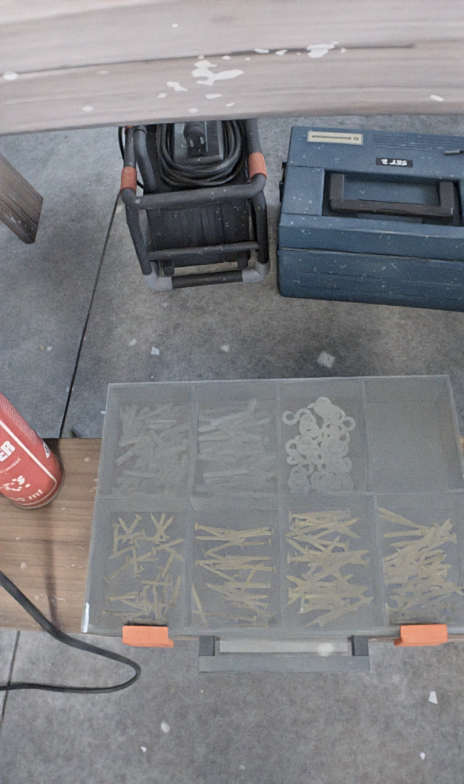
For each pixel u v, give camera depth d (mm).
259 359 1124
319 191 1039
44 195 1408
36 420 1102
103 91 142
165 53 133
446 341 1109
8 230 1360
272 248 1257
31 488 538
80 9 124
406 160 1063
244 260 1173
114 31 128
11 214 1269
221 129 1077
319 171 1065
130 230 1063
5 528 567
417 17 122
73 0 122
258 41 130
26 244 1331
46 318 1218
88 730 835
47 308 1231
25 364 1166
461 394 1052
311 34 127
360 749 793
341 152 1087
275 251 1252
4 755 825
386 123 1435
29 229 1322
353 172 1065
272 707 832
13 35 129
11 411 473
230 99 144
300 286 1148
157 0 122
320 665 457
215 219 1089
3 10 124
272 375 1105
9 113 148
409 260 1029
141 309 1207
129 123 152
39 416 1105
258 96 143
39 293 1254
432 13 121
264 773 790
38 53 133
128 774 802
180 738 821
